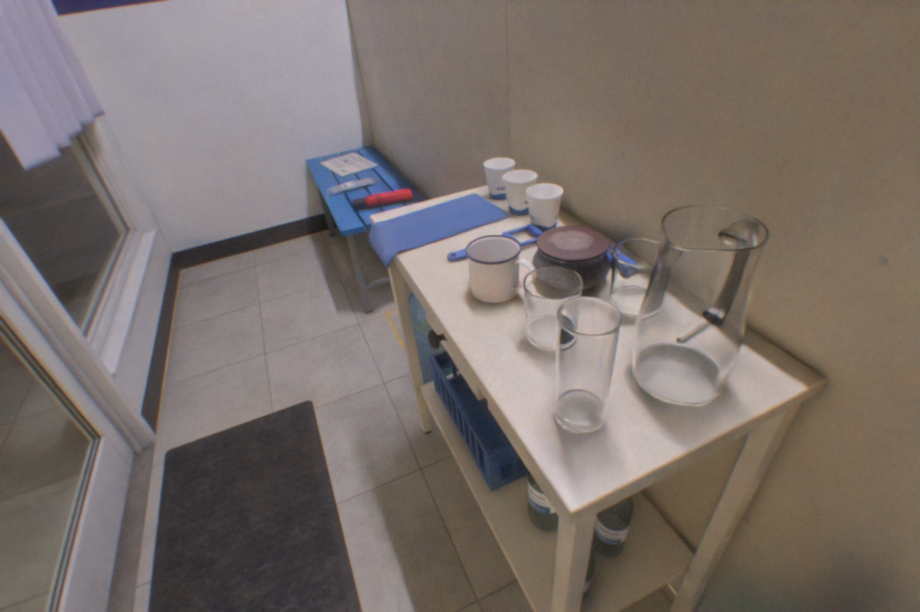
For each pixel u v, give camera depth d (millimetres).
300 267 2433
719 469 790
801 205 528
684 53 610
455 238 936
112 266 1875
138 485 1410
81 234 3092
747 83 543
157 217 2355
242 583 1142
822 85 470
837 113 465
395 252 899
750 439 651
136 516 1323
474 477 1095
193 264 2550
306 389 1693
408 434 1487
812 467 617
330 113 2444
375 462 1411
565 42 827
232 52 2131
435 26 1335
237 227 2547
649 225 773
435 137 1625
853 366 527
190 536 1254
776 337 611
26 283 1146
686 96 628
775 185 550
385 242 936
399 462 1404
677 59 622
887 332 483
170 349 1960
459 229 955
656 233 763
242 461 1448
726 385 564
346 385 1692
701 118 617
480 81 1180
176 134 2205
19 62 1285
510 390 591
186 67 2088
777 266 579
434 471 1368
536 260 750
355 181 2158
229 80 2183
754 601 804
